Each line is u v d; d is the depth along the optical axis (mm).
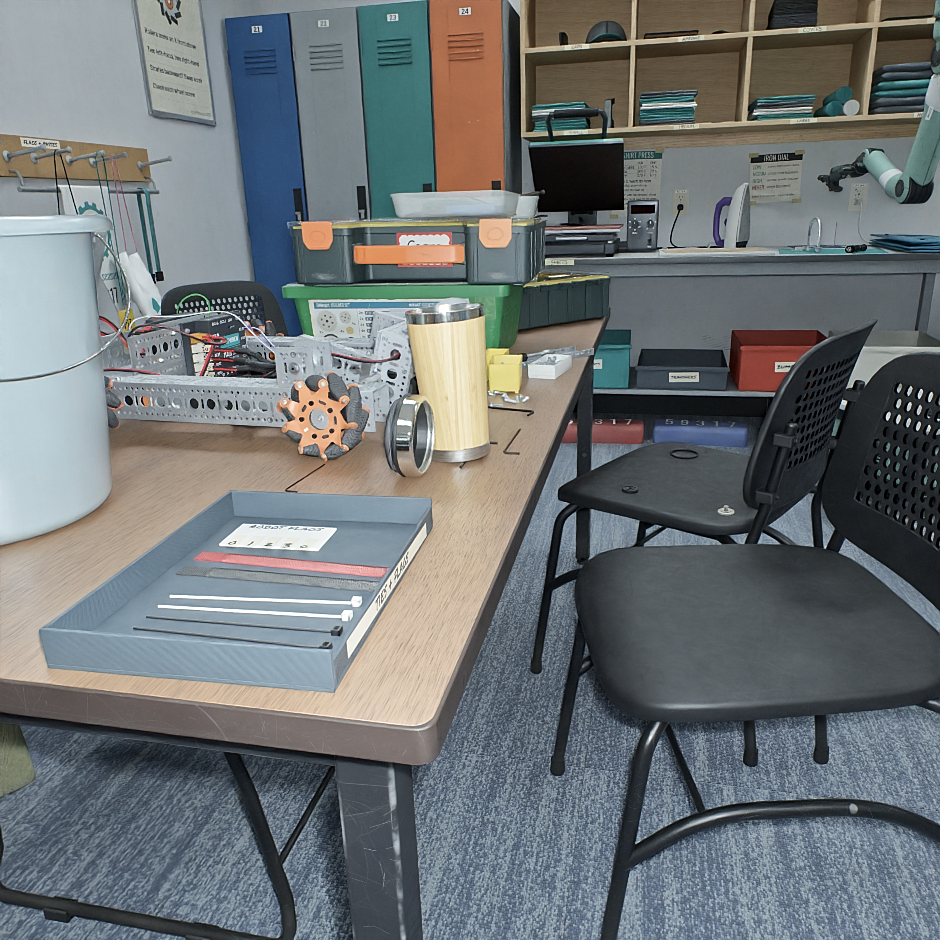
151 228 2788
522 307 1717
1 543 666
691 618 1078
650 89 3411
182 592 574
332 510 695
